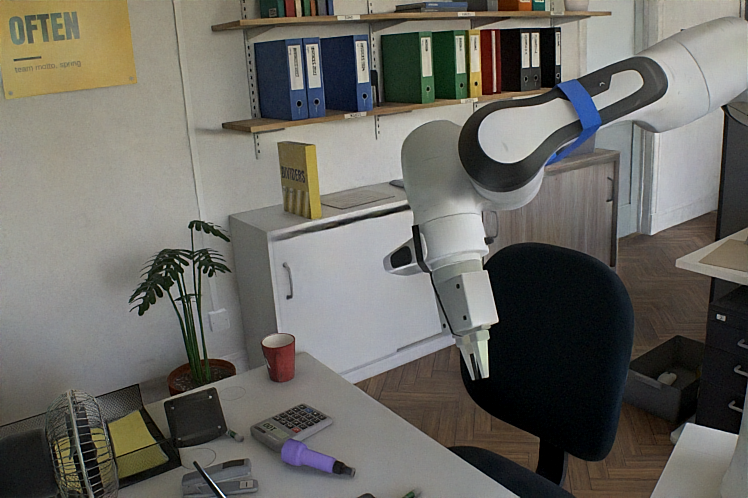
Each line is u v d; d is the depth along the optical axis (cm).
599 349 129.3
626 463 224.9
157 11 247.9
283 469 118.9
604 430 129.0
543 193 343.1
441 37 301.9
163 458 118.8
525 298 146.1
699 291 369.1
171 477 117.9
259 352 288.4
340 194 308.0
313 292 272.2
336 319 281.9
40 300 244.6
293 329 270.2
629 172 468.4
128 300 265.4
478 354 77.1
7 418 245.0
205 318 287.4
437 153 80.3
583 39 391.6
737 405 205.2
